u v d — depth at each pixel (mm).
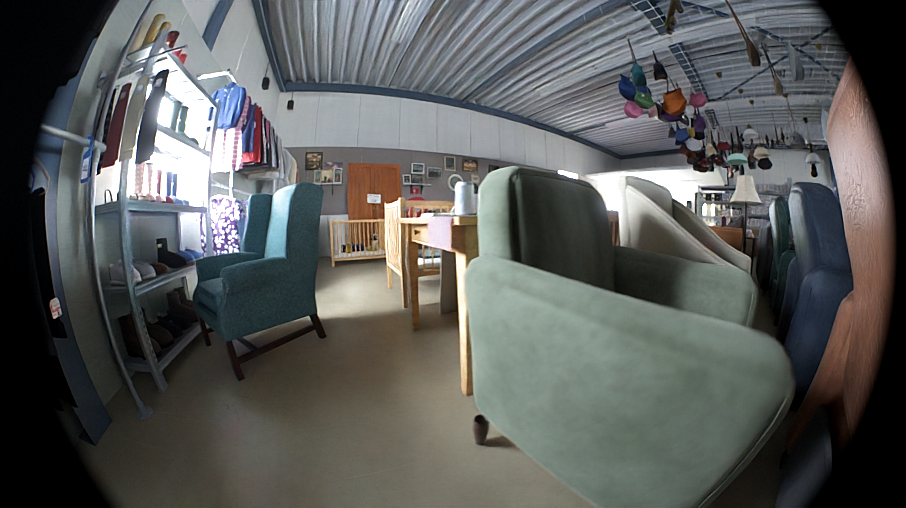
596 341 298
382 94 5119
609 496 254
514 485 496
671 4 866
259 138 1850
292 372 985
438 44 3661
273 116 3920
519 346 440
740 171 3097
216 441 431
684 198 7646
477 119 6447
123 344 431
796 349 271
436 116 5893
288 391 839
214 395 646
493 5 2572
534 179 609
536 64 4179
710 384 158
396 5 2583
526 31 3169
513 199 572
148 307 729
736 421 116
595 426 302
